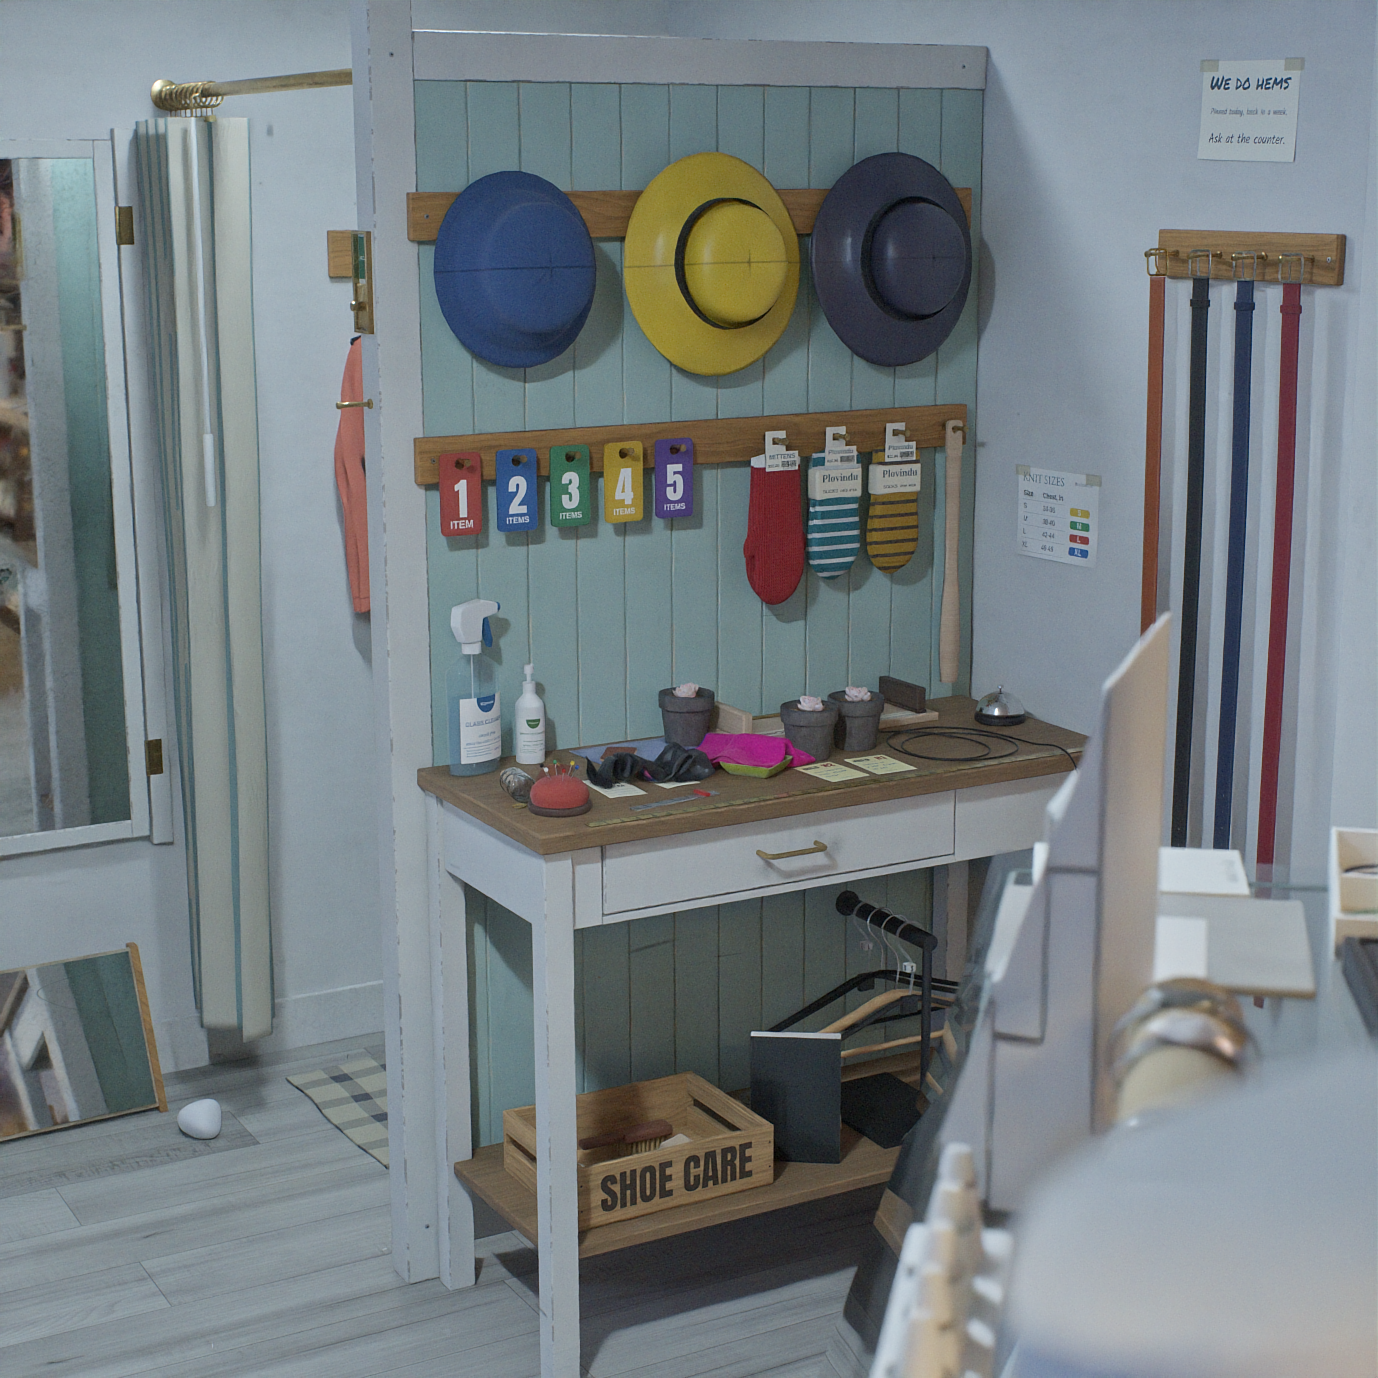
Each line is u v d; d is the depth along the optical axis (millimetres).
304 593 4630
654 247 3573
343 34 4456
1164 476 3605
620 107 3574
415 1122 3720
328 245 4508
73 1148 4306
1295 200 3298
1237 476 3397
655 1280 3784
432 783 3546
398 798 3598
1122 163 3611
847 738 3687
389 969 3688
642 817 3314
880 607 3984
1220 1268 256
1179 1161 292
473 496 3521
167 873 4600
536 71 3485
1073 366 3769
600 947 3836
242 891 4346
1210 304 3473
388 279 3432
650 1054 3924
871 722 3682
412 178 3421
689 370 3651
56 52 4203
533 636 3667
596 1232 3461
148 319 4375
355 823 4779
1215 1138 295
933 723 3876
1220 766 3484
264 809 4355
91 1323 3650
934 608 4040
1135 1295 256
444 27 4553
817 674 3946
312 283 4519
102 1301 3721
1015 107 3826
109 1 4232
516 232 3362
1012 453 3935
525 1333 3613
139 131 4258
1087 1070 1047
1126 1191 287
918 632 4033
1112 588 3744
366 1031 4865
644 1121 3784
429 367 3496
